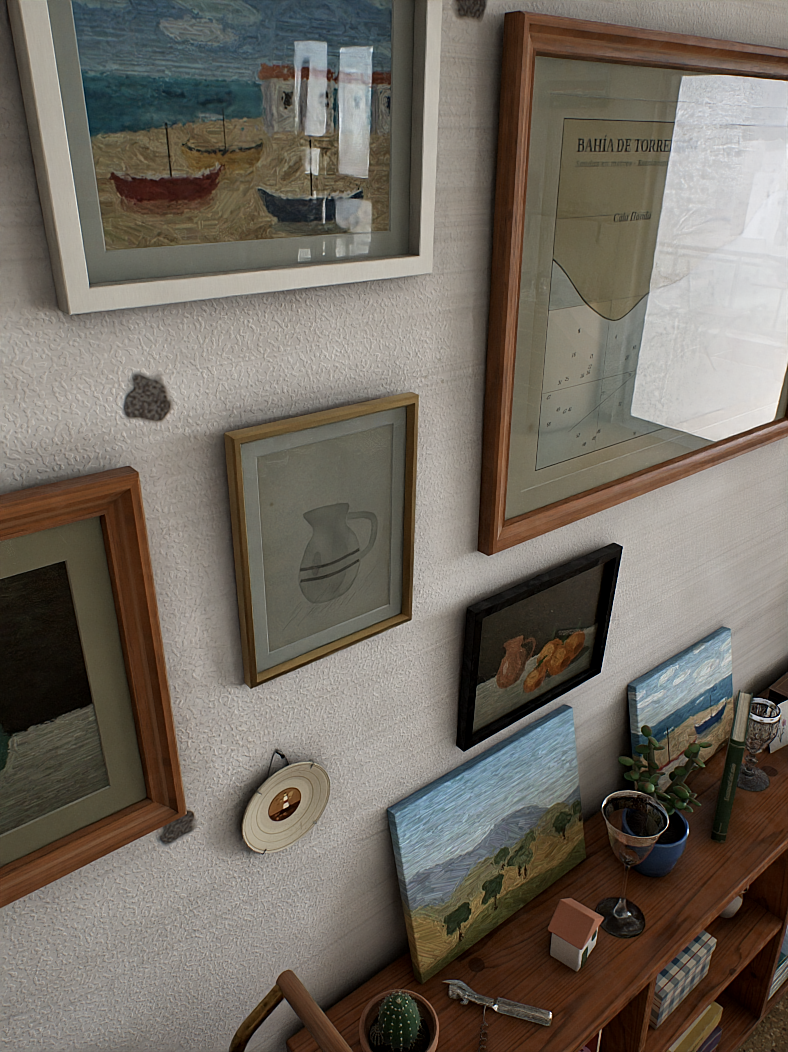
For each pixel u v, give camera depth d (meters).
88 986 0.845
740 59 0.989
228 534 0.776
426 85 0.717
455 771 1.132
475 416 0.939
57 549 0.654
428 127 0.734
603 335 1.022
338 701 0.946
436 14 0.697
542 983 1.132
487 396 0.929
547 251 0.907
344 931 1.097
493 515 0.979
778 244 1.214
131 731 0.763
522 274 0.892
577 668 1.252
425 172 0.750
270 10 0.628
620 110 0.904
